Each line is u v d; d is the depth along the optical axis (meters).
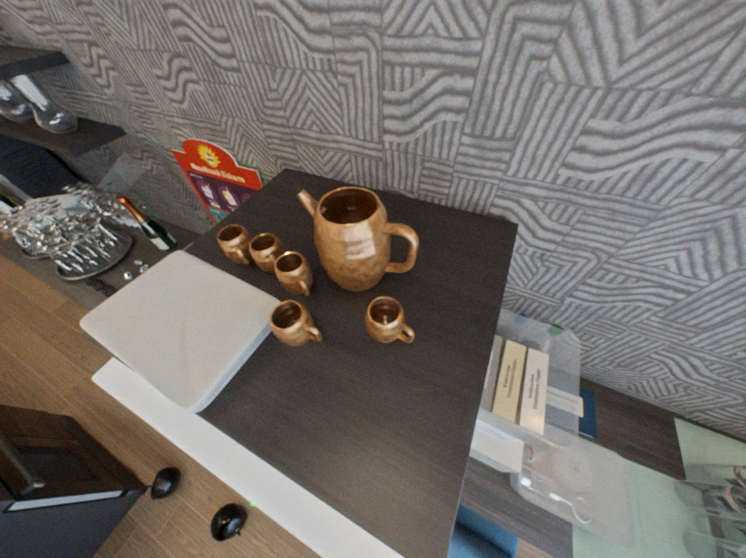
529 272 0.641
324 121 0.574
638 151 0.382
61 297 2.396
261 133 0.684
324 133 0.598
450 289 0.446
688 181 0.382
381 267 0.409
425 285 0.454
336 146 0.611
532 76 0.371
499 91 0.400
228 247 0.462
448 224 0.547
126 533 1.380
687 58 0.301
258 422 0.335
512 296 0.732
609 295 0.589
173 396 0.338
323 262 0.403
